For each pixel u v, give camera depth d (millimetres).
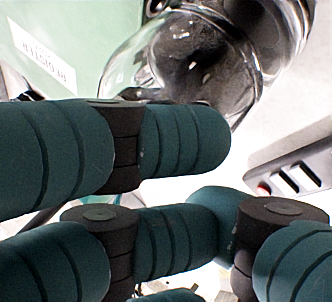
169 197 632
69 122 98
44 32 437
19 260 97
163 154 121
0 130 82
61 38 421
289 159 361
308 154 339
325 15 262
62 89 510
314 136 344
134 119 114
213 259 151
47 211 306
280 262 115
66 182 96
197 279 841
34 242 104
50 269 100
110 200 651
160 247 129
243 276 134
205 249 138
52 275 100
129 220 126
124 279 124
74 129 98
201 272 785
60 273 102
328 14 260
